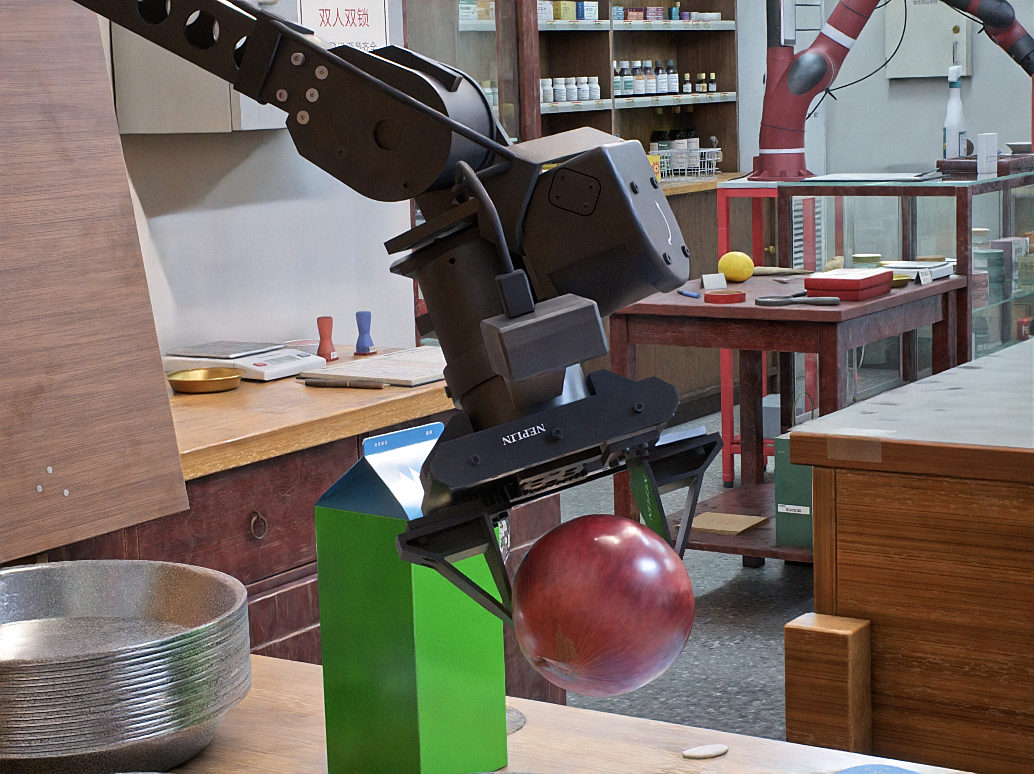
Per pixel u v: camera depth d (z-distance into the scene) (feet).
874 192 16.338
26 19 6.527
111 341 6.678
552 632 2.811
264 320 9.918
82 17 6.732
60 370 6.481
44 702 3.765
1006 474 5.316
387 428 8.444
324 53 2.932
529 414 2.939
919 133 27.195
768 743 4.051
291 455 7.932
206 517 7.540
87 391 6.566
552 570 2.830
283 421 7.864
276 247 9.962
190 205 9.433
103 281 6.678
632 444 2.898
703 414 24.704
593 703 13.673
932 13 26.600
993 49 26.476
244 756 4.081
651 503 2.985
